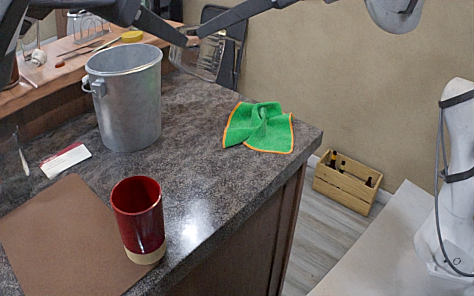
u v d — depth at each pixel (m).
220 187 0.674
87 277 0.462
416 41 1.518
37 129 0.789
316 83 2.059
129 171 0.698
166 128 0.848
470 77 1.359
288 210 0.974
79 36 1.015
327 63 1.953
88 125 0.846
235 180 0.694
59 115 0.841
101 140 0.790
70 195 0.612
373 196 1.823
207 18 2.428
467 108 0.514
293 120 0.909
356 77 1.855
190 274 0.649
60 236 0.522
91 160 0.720
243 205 0.634
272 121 0.868
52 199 0.596
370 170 1.975
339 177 1.939
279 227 0.964
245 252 0.840
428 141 1.663
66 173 0.675
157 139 0.805
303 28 1.971
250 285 0.966
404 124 1.741
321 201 2.027
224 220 0.600
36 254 0.478
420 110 1.640
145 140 0.765
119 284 0.462
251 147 0.790
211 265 0.710
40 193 0.605
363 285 0.620
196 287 0.689
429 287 0.595
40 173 0.665
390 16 0.403
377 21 0.435
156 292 0.486
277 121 0.863
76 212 0.576
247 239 0.820
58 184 0.635
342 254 1.680
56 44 0.955
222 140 0.814
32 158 0.708
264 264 0.998
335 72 1.939
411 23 0.405
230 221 0.607
